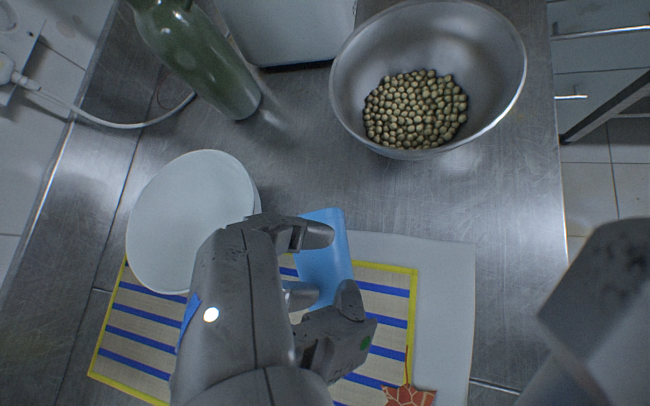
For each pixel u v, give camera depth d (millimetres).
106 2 380
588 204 922
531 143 256
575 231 913
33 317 311
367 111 288
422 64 284
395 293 253
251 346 78
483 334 228
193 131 393
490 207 252
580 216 920
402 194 280
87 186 357
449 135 254
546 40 278
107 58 370
